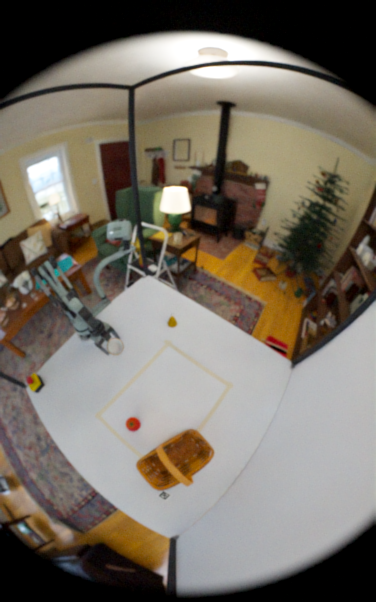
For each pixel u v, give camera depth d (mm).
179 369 664
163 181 3061
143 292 915
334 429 201
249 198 2368
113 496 308
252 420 533
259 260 2392
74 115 675
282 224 2350
